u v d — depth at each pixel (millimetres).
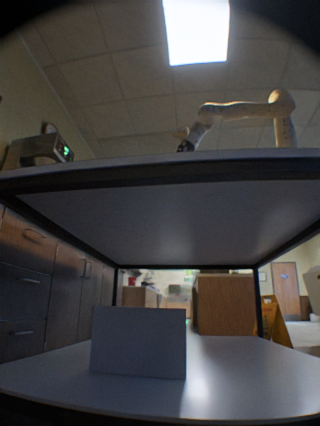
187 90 2421
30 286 1091
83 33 1806
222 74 2193
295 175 534
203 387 580
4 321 904
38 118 2186
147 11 1618
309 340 2764
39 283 1164
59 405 444
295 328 4582
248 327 2617
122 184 614
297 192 688
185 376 652
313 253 7019
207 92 2429
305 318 6818
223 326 2672
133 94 2499
